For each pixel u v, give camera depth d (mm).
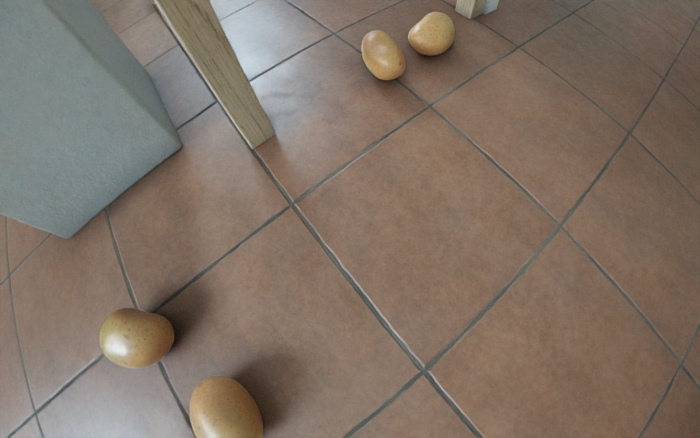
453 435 241
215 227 337
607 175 341
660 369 241
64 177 280
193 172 371
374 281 305
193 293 306
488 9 480
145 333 243
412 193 343
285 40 473
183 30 207
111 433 242
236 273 314
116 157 320
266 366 274
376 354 275
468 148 365
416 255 313
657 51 453
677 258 289
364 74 426
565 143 363
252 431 211
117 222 348
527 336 272
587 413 235
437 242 318
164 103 432
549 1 512
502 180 344
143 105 303
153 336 247
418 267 308
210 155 381
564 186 337
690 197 321
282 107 407
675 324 258
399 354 274
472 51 441
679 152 352
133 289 310
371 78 422
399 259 313
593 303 279
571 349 263
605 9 509
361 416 253
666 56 448
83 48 210
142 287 311
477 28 468
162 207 353
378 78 421
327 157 368
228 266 318
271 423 252
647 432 217
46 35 177
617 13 505
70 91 227
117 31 561
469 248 313
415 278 304
